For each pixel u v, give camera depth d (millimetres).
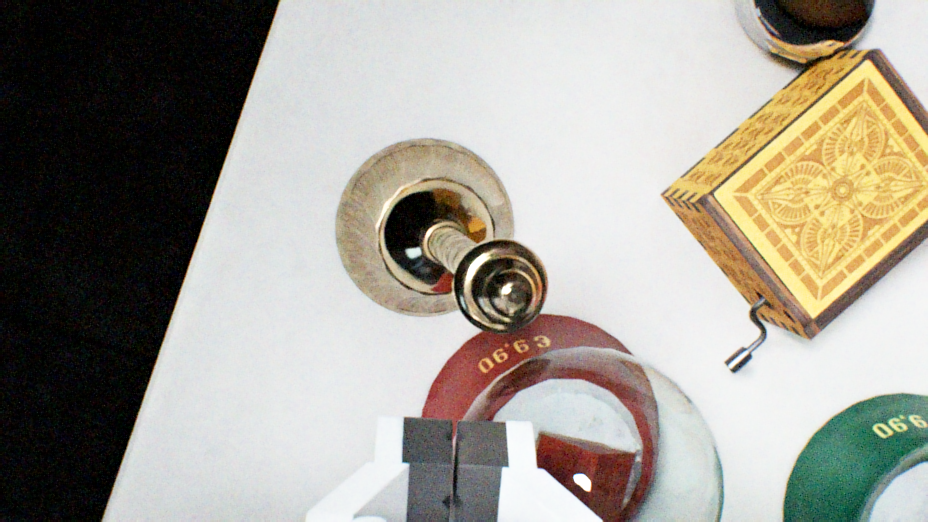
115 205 1219
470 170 383
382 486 241
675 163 402
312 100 384
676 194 389
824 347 416
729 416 414
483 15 388
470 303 266
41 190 1208
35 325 1222
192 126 1221
